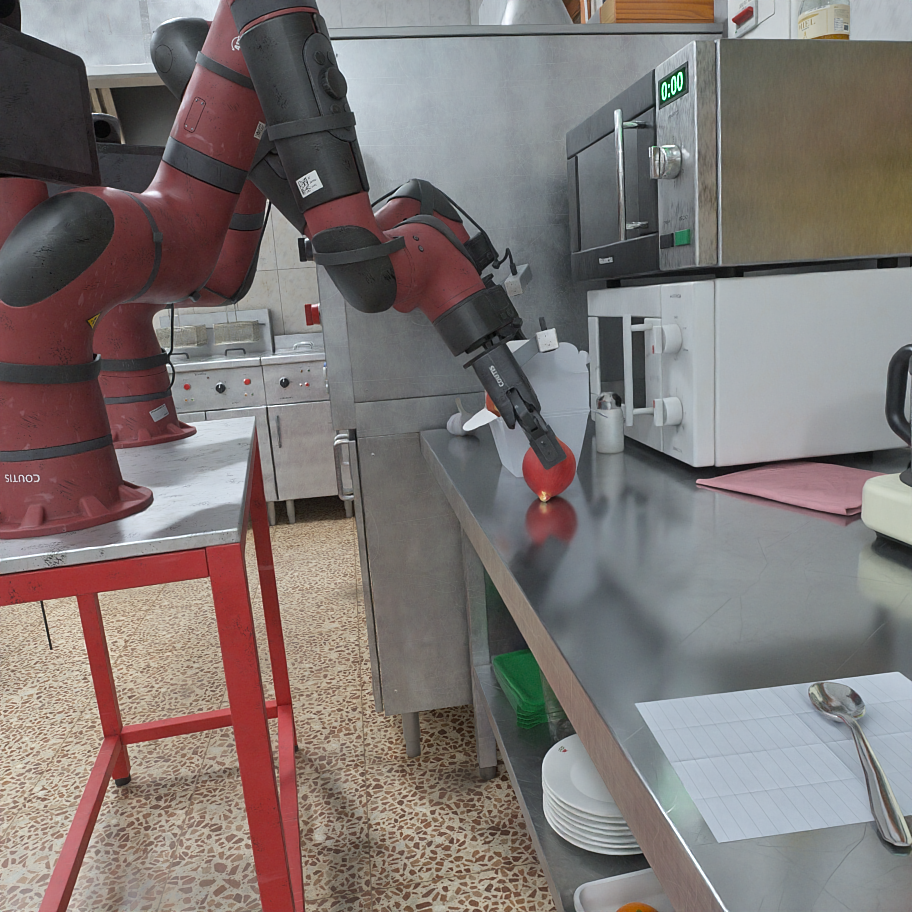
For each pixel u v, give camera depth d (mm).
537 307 1574
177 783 1728
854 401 1001
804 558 683
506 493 993
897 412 771
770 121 898
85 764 1825
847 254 950
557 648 545
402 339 1544
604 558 722
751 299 953
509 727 1361
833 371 988
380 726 1916
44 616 1481
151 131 4008
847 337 981
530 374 1027
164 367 1440
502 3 3313
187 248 921
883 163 935
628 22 1493
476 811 1565
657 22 1503
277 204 1098
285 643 2445
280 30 722
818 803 359
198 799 1664
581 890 918
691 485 966
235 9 733
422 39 1437
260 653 2383
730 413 980
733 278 946
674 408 1007
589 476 1053
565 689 531
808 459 1061
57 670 2351
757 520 803
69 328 804
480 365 910
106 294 824
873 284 971
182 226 916
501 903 1315
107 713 1689
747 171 905
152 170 1392
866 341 986
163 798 1675
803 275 957
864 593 597
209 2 3023
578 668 512
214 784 1716
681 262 953
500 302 945
